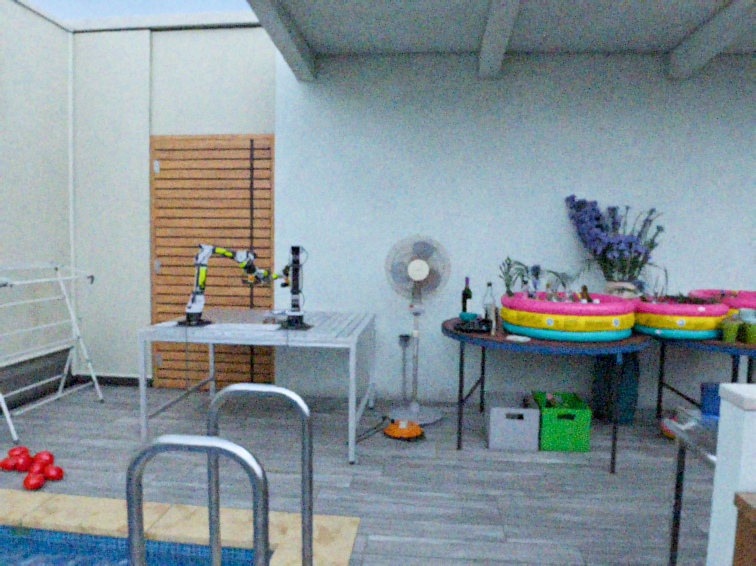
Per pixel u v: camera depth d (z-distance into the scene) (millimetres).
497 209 4257
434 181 4287
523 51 4131
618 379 3005
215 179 4489
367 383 4450
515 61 4165
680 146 4094
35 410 3959
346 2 3327
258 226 4467
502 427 3368
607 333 3029
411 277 3775
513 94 4184
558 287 4255
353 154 4331
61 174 4414
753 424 1087
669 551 1598
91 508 2536
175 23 4371
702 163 4088
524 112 4186
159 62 4467
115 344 4633
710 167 4084
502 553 2237
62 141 4411
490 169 4240
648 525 2460
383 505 2648
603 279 4218
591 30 3676
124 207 4540
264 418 3926
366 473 3019
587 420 3343
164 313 4611
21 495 2633
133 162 4506
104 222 4566
